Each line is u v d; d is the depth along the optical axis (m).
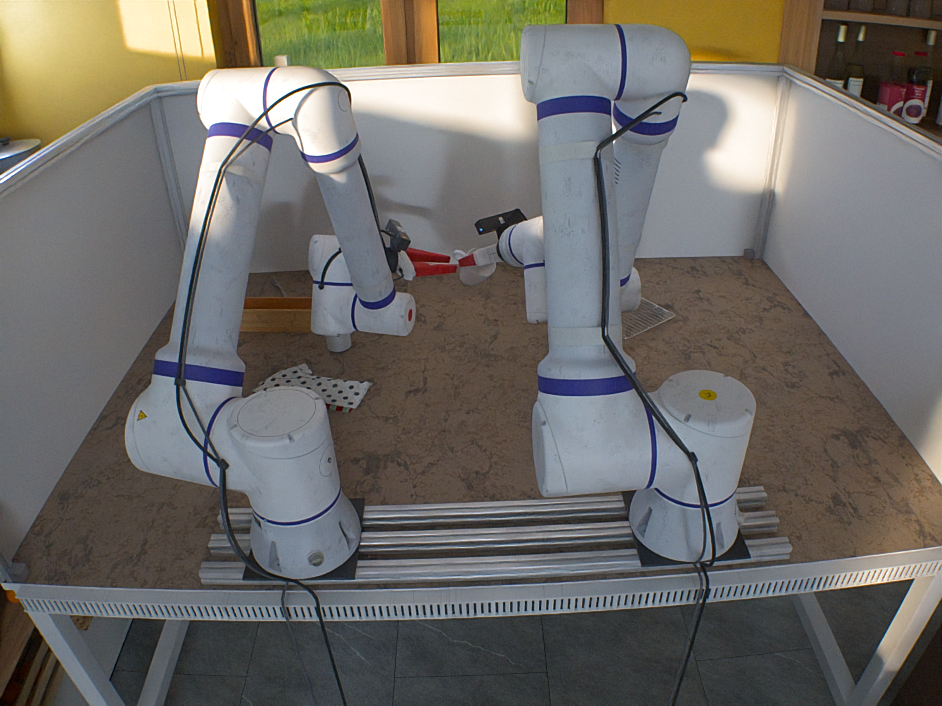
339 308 1.639
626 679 1.980
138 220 1.899
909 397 1.482
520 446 1.526
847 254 1.737
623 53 1.029
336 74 1.944
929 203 1.369
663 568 1.220
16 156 2.060
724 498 1.151
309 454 1.091
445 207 2.202
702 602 1.170
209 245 1.170
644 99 1.088
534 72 1.032
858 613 2.112
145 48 2.191
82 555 1.267
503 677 2.004
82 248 1.591
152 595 1.195
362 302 1.591
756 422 1.567
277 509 1.123
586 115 1.039
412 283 2.195
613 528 1.281
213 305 1.168
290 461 1.075
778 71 1.966
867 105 1.541
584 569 1.218
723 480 1.122
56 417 1.457
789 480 1.402
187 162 2.090
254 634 2.139
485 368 1.785
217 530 1.329
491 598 1.190
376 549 1.271
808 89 1.873
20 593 1.184
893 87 2.097
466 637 2.128
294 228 2.221
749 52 2.254
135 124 1.871
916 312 1.445
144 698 1.695
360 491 1.419
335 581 1.212
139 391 1.734
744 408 1.089
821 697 1.873
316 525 1.161
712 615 2.155
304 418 1.099
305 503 1.128
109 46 2.178
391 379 1.754
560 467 1.079
